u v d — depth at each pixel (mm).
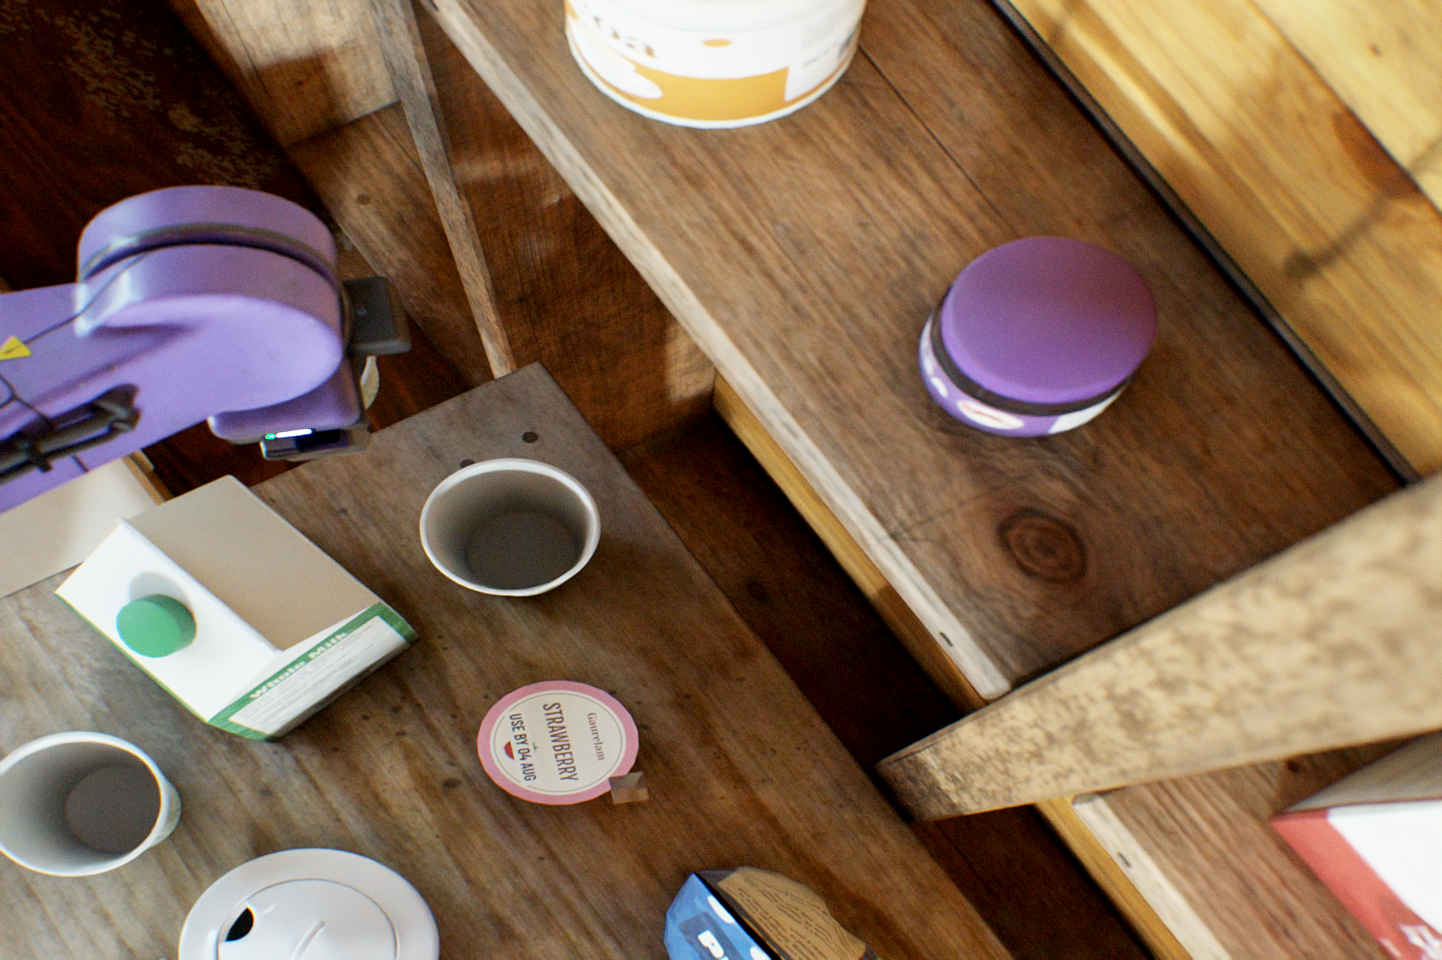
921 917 1268
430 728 1284
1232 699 532
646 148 832
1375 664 428
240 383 829
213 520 1100
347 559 1303
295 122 2090
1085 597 801
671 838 1274
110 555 1087
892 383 816
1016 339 743
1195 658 536
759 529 2076
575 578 1303
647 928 1264
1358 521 394
